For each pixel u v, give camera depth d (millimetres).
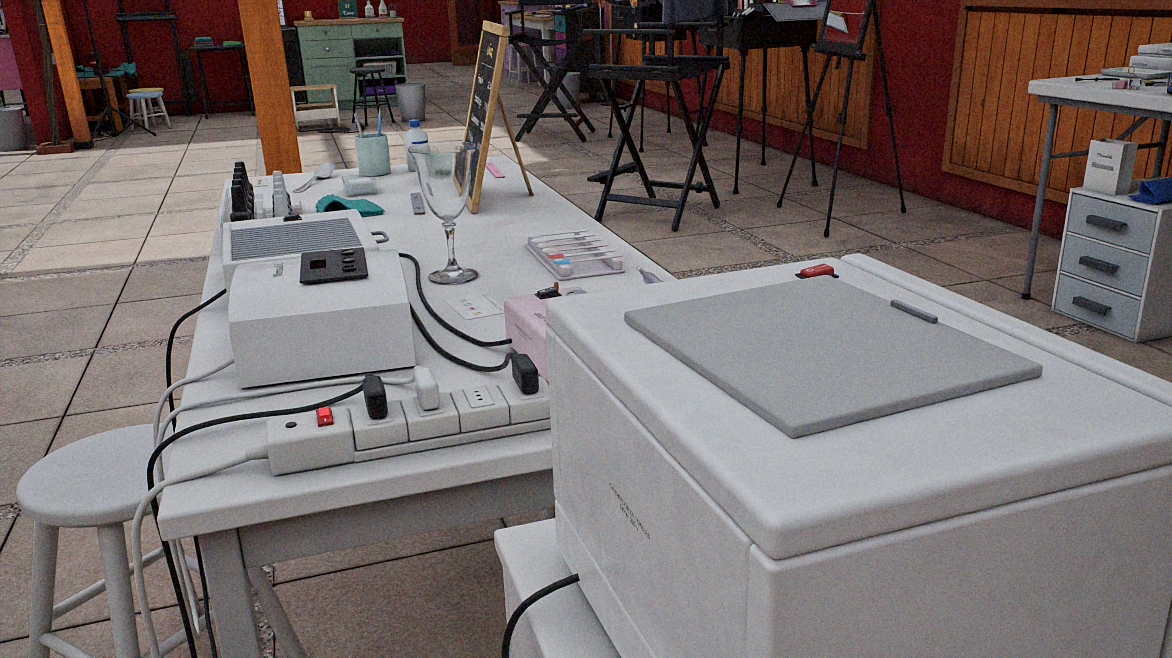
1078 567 479
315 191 1971
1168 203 2900
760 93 6404
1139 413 488
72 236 4716
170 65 8768
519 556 782
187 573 1125
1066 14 3885
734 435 478
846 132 5488
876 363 538
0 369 3102
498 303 1260
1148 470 478
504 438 895
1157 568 501
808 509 412
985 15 4312
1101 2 3677
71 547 2105
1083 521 469
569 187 5435
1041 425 478
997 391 517
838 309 624
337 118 7879
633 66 4277
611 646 675
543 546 794
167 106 8873
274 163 2697
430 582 1933
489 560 1997
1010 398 508
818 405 489
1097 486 466
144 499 831
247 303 1017
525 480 915
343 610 1858
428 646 1750
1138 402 499
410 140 2111
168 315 3552
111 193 5663
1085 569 482
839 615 433
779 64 6112
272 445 828
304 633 1798
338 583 1941
